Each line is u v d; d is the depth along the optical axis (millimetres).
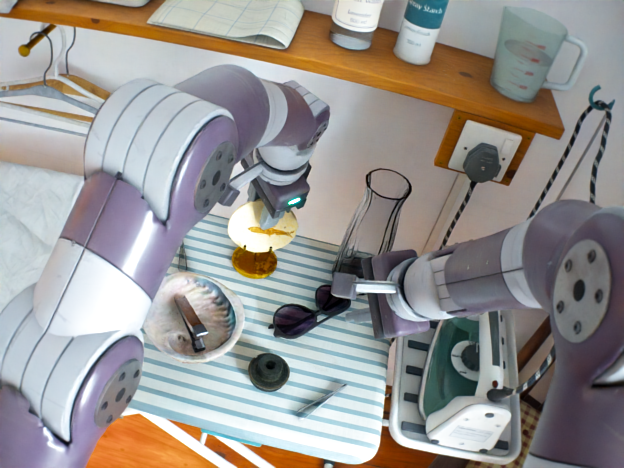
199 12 782
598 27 775
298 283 898
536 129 751
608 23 765
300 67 762
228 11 801
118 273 350
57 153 1198
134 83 365
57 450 346
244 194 1181
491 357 686
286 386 770
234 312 800
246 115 412
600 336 237
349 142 1038
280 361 758
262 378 754
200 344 770
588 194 1002
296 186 709
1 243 858
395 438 752
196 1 806
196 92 387
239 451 1282
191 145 342
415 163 1041
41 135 1169
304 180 716
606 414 240
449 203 1073
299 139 582
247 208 818
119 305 355
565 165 970
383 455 1615
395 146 1023
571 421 255
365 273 658
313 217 1189
